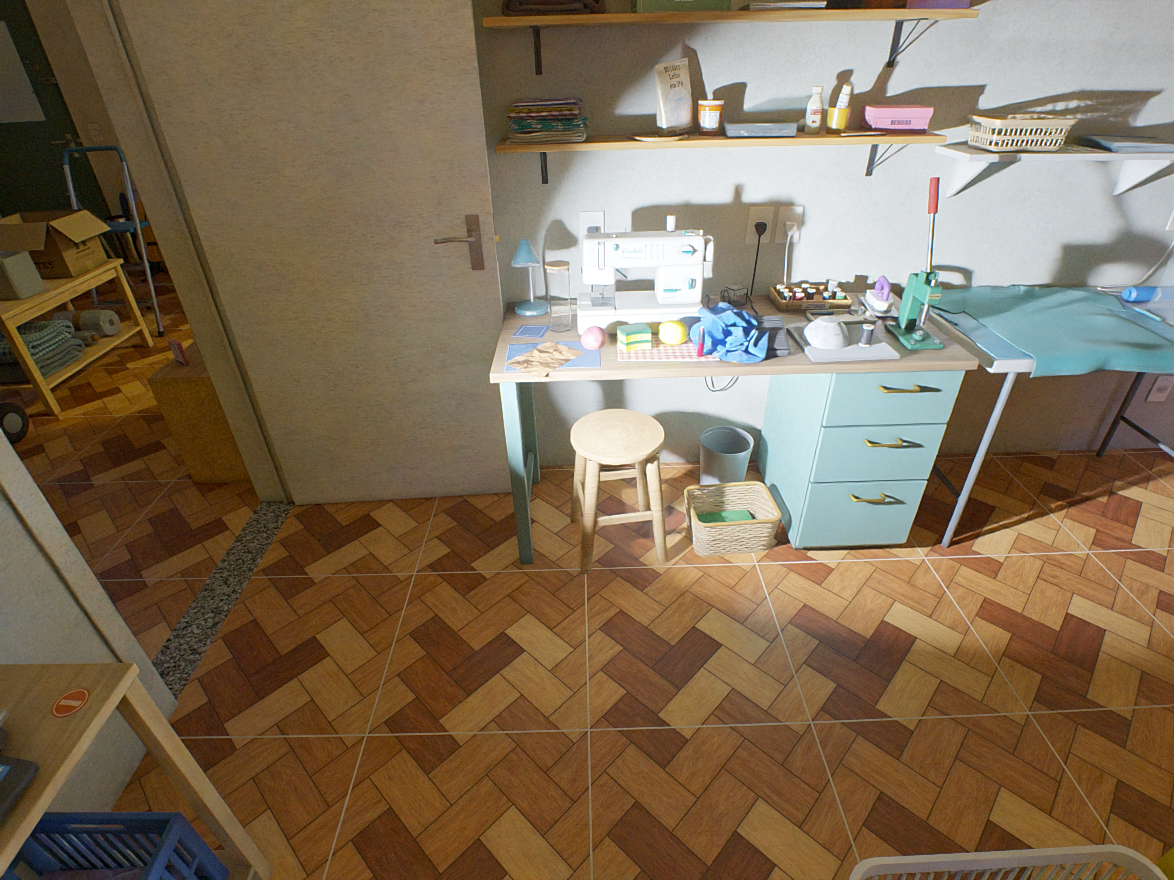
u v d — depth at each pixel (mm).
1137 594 1896
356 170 1746
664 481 2468
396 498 2395
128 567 2116
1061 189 1993
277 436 2206
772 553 2103
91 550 2194
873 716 1580
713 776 1462
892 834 1338
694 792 1431
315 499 2371
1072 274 2153
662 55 1775
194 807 1094
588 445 1872
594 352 1754
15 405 2824
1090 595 1900
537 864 1309
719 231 2057
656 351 1751
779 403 2172
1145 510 2235
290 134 1683
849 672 1695
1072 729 1528
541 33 1741
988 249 2101
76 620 1342
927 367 1664
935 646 1758
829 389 1731
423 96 1656
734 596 1943
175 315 4244
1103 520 2196
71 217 3203
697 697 1643
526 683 1694
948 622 1830
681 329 1737
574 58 1776
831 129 1782
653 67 1792
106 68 1604
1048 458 2533
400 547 2175
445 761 1509
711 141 1733
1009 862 1064
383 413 2185
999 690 1630
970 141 1858
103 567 2118
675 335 1737
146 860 1170
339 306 1960
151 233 4862
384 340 2034
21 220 3328
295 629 1871
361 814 1404
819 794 1418
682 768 1480
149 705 957
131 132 1691
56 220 3115
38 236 3047
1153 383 2403
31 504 1227
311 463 2279
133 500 2444
